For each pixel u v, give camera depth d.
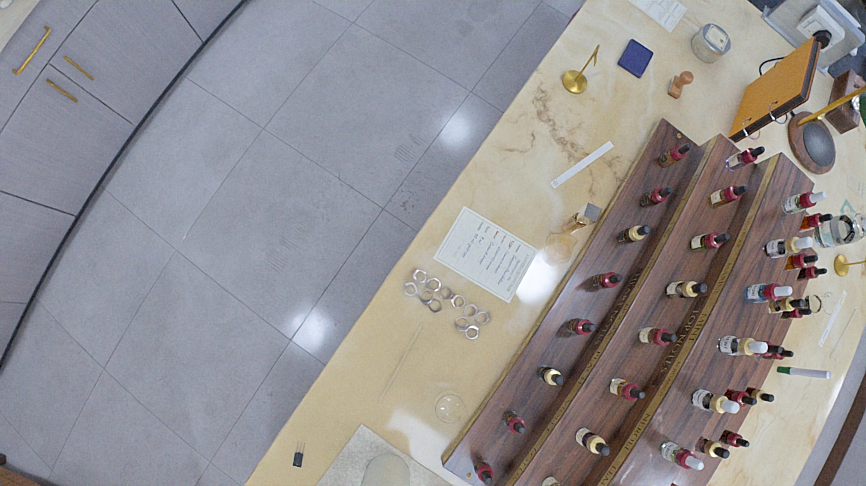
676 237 0.672
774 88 0.680
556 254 0.765
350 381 0.737
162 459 1.584
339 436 0.727
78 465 1.566
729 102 0.808
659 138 0.762
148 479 1.573
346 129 1.734
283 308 1.658
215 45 1.767
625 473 0.564
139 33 1.341
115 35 1.252
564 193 0.778
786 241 0.551
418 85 1.760
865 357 1.683
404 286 0.755
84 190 1.553
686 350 0.595
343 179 1.713
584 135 0.790
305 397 0.733
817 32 0.728
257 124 1.731
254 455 1.598
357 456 0.721
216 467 1.588
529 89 0.797
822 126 0.793
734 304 0.592
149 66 1.489
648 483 0.563
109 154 1.575
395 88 1.756
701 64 0.815
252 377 1.629
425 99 1.754
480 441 0.702
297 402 1.624
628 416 0.634
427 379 0.740
